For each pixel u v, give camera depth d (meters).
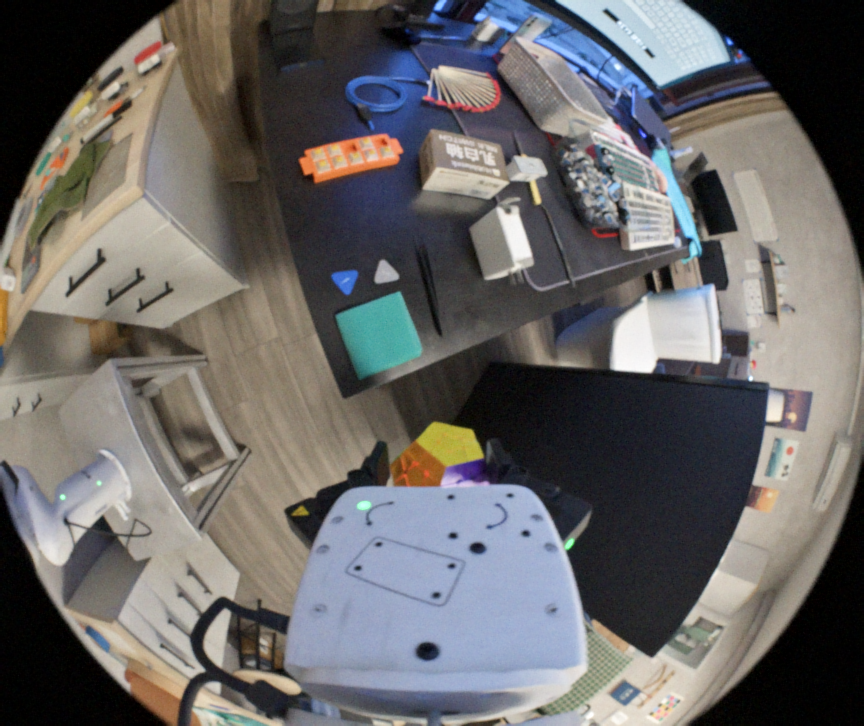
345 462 0.984
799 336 0.637
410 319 0.282
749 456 0.210
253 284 0.828
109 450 0.263
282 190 0.225
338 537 0.085
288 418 0.901
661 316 0.990
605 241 0.409
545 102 0.289
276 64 0.182
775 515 0.761
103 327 0.492
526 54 0.232
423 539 0.084
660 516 0.314
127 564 0.300
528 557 0.072
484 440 0.886
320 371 0.939
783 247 0.585
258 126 0.513
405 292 0.282
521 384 0.904
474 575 0.066
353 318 0.254
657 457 0.388
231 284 0.674
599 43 0.199
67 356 0.321
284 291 0.874
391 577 0.066
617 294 1.576
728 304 1.344
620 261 0.430
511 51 0.247
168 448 0.621
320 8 0.161
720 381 0.327
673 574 0.222
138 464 0.299
